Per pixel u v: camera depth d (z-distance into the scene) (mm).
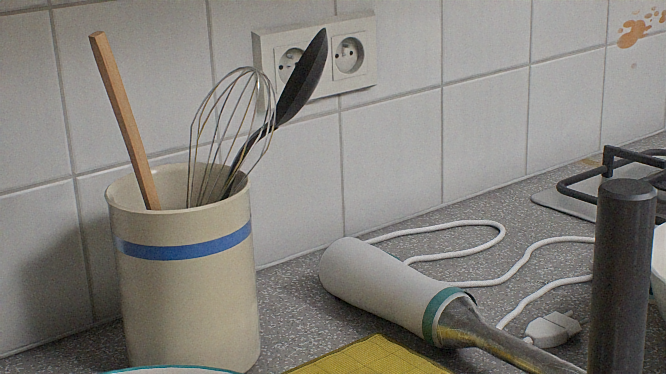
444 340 800
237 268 768
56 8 797
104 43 677
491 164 1184
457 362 808
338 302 921
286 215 1005
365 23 992
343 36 977
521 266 981
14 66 788
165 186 830
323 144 1011
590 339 485
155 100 876
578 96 1255
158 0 852
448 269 981
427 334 805
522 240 1043
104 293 895
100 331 885
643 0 1288
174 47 874
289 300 930
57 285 863
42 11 791
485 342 773
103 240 880
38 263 846
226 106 925
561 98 1235
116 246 763
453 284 937
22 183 818
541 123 1223
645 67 1331
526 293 923
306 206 1019
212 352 772
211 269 749
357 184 1055
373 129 1049
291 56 946
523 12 1149
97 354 845
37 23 791
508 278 950
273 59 933
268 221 992
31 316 855
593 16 1232
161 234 731
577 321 839
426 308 805
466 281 953
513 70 1165
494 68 1143
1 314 837
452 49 1092
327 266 905
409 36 1046
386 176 1079
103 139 854
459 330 788
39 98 808
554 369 720
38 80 804
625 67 1302
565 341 829
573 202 1127
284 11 938
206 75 902
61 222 850
